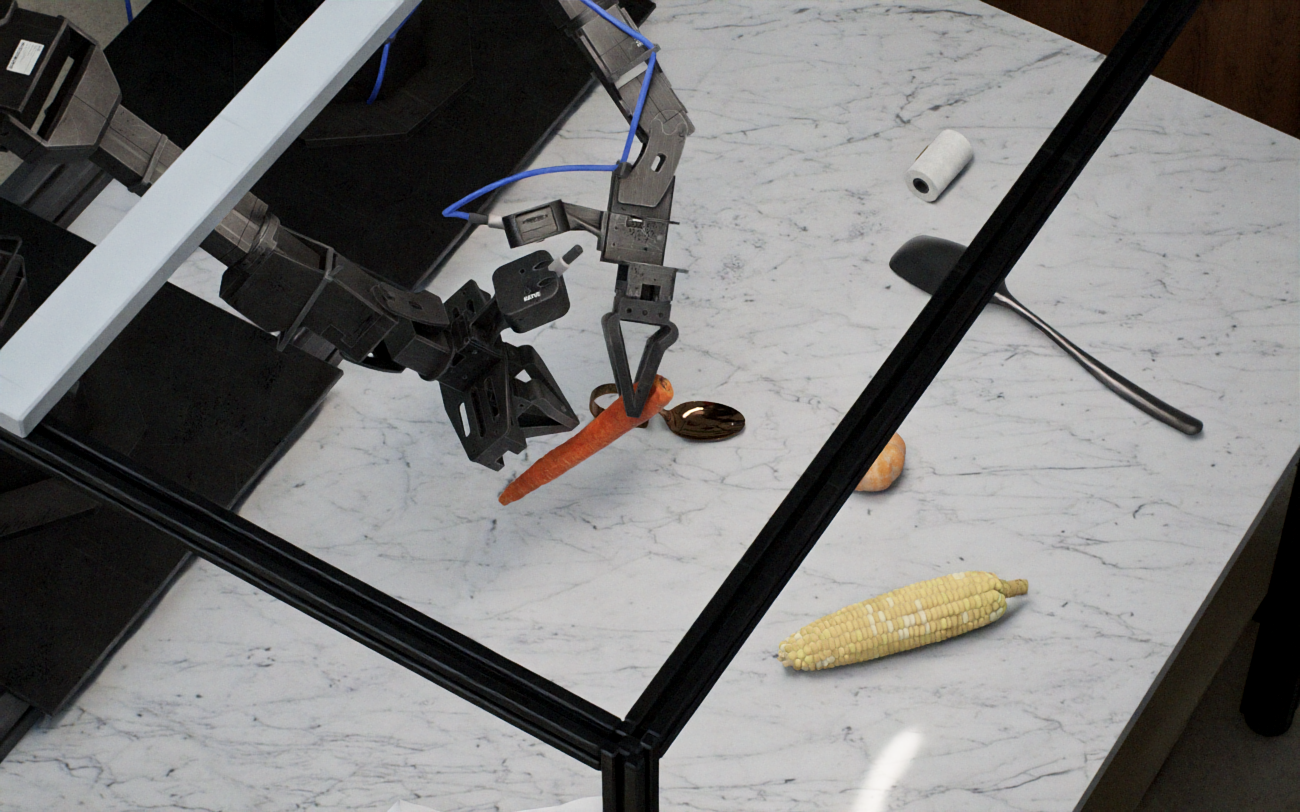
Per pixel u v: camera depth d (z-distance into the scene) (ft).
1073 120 5.852
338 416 9.083
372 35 5.918
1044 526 8.851
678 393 9.126
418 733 8.471
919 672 8.576
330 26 5.924
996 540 8.825
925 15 9.983
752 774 8.394
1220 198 9.542
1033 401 9.103
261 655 8.615
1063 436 9.031
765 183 9.583
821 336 9.243
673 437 9.035
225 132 5.772
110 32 13.452
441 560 8.794
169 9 9.802
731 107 9.761
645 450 9.009
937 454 8.996
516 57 9.676
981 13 9.987
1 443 5.491
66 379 5.475
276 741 8.458
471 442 8.203
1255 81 10.987
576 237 9.464
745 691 8.544
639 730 5.120
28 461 5.481
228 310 9.309
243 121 5.788
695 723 8.486
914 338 5.558
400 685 8.559
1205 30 10.956
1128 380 9.112
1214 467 8.966
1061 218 9.499
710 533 8.843
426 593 8.731
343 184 9.384
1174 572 8.759
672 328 8.392
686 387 9.138
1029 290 9.339
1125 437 9.028
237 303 7.986
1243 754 11.374
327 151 9.460
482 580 8.755
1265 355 9.196
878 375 5.511
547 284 8.079
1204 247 9.432
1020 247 5.731
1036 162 5.793
